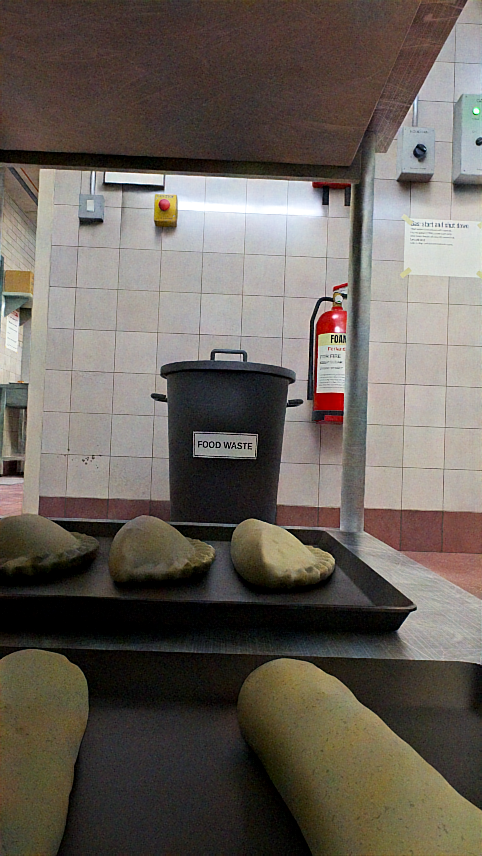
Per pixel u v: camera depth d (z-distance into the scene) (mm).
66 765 165
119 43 548
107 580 477
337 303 1896
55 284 1999
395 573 563
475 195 2039
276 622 369
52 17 518
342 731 166
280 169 777
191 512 1531
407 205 2033
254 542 484
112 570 461
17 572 456
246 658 266
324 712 179
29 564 457
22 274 5357
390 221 2030
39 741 163
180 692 257
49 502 1974
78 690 208
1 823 128
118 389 1992
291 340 2009
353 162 779
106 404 1989
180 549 509
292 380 1707
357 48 542
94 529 708
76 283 2001
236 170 775
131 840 163
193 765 203
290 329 2010
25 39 547
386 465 2001
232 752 212
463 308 2025
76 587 449
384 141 907
